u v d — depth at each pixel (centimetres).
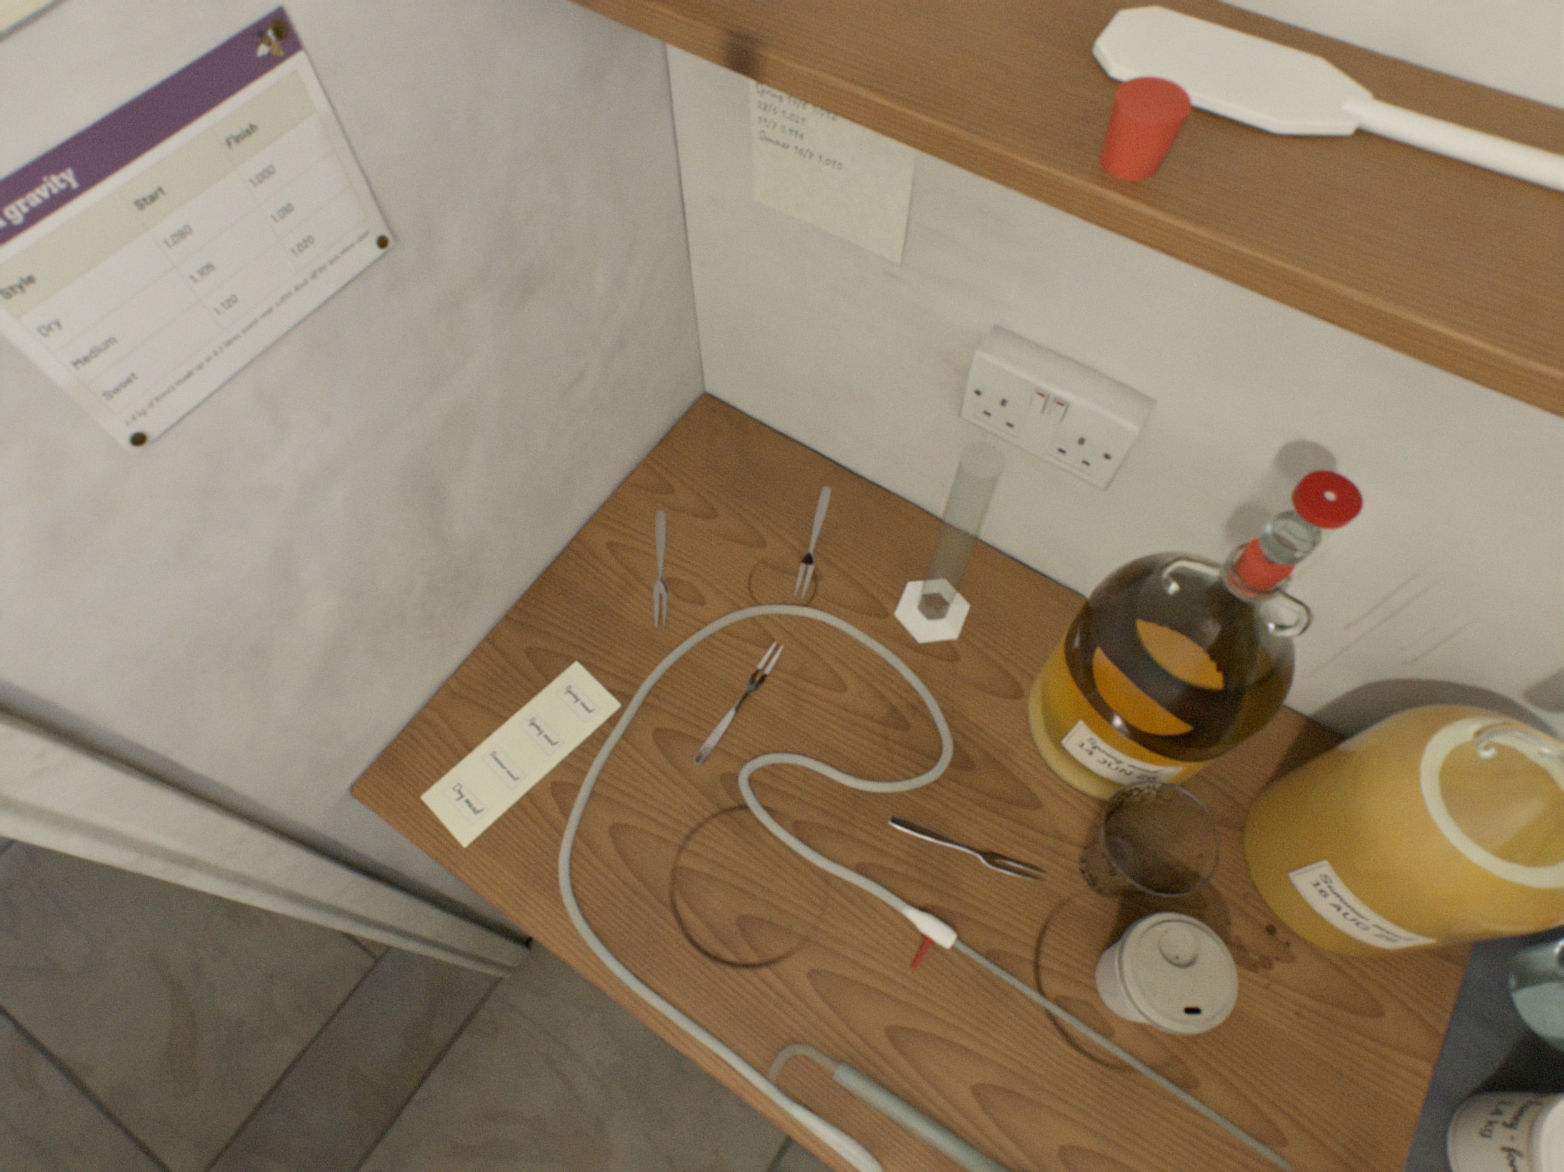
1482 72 45.1
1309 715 91.2
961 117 44.4
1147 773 76.9
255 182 50.1
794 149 72.8
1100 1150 74.1
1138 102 40.1
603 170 74.4
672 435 106.5
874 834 85.7
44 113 41.0
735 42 47.5
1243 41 45.4
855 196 72.9
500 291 71.3
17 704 54.4
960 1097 75.8
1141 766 75.9
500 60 60.1
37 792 56.7
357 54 51.6
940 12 48.1
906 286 77.8
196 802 68.9
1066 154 43.1
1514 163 41.3
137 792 63.2
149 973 160.5
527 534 93.0
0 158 40.5
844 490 102.9
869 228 74.6
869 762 88.8
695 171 82.0
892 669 93.1
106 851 63.8
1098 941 81.2
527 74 62.6
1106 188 42.1
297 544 66.7
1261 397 66.0
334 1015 157.4
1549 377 37.3
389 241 59.5
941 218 70.2
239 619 65.6
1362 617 76.9
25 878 168.1
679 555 99.3
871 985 79.8
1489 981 84.2
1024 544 96.9
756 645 94.5
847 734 90.1
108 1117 151.1
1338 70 44.3
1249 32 47.0
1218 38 45.6
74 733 58.8
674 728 90.5
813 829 85.9
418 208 60.5
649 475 104.0
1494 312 38.4
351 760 86.9
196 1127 149.9
